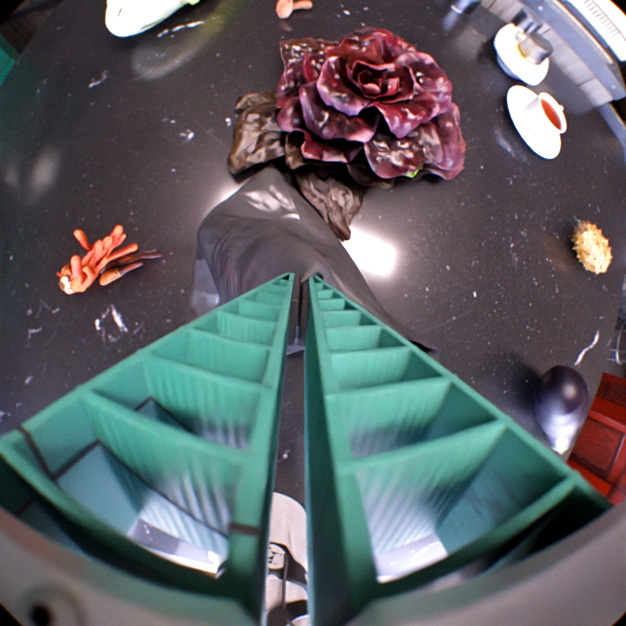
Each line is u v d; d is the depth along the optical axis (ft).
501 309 1.237
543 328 1.311
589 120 1.244
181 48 0.836
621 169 1.366
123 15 0.545
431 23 0.982
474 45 1.035
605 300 1.427
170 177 0.935
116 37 0.744
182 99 0.889
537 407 1.139
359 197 1.021
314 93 0.665
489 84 1.081
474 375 1.256
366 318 0.189
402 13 0.952
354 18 0.929
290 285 0.258
